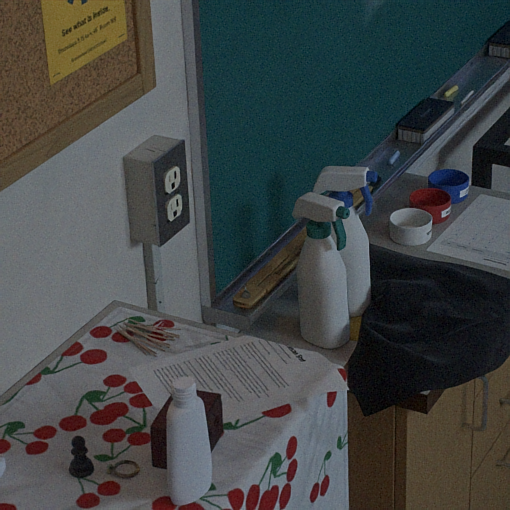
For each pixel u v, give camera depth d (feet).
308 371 5.357
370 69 7.588
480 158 8.667
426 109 8.190
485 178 8.713
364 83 7.557
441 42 8.421
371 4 7.423
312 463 5.266
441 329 6.666
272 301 6.629
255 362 5.425
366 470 6.708
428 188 7.804
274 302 7.052
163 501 4.738
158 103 5.857
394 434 6.531
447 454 7.097
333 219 6.312
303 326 6.703
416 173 8.623
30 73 4.982
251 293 6.630
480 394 7.383
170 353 5.505
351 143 7.572
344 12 7.154
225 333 5.618
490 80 8.697
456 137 9.116
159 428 4.805
